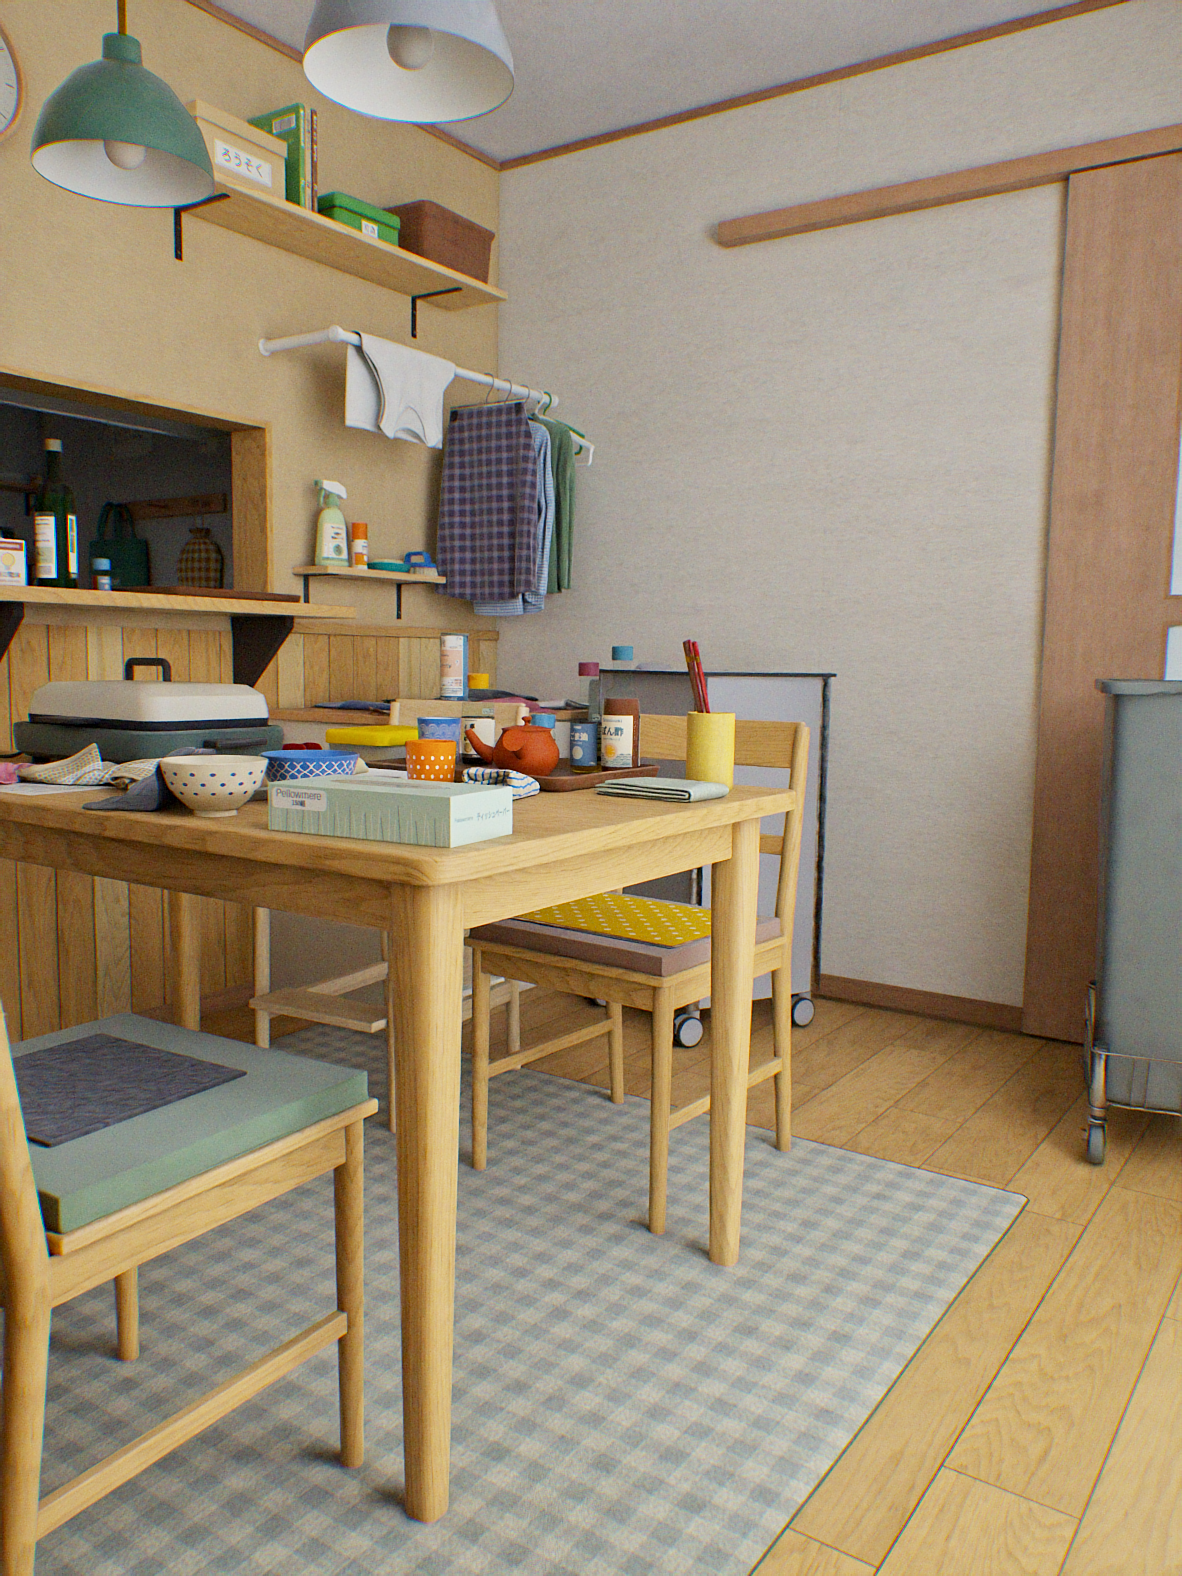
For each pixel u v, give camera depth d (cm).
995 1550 123.7
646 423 347.9
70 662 263.9
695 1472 134.2
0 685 251.3
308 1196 201.1
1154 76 268.0
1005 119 286.3
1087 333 275.9
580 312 357.5
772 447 326.5
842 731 321.7
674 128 335.4
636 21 286.1
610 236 349.6
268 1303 167.8
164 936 289.3
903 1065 273.0
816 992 331.2
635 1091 253.7
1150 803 210.5
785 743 218.5
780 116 317.7
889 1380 152.2
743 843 171.7
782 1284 175.1
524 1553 121.6
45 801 148.1
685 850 161.1
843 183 309.6
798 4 277.6
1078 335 277.0
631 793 161.3
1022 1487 133.2
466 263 330.7
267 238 296.1
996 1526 127.1
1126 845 213.1
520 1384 149.9
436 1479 125.6
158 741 179.9
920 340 301.8
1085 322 276.0
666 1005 185.7
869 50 297.9
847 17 282.8
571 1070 266.1
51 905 264.5
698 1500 129.7
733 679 278.5
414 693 354.9
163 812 139.6
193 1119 117.1
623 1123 235.0
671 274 339.5
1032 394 287.8
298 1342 125.8
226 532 453.3
